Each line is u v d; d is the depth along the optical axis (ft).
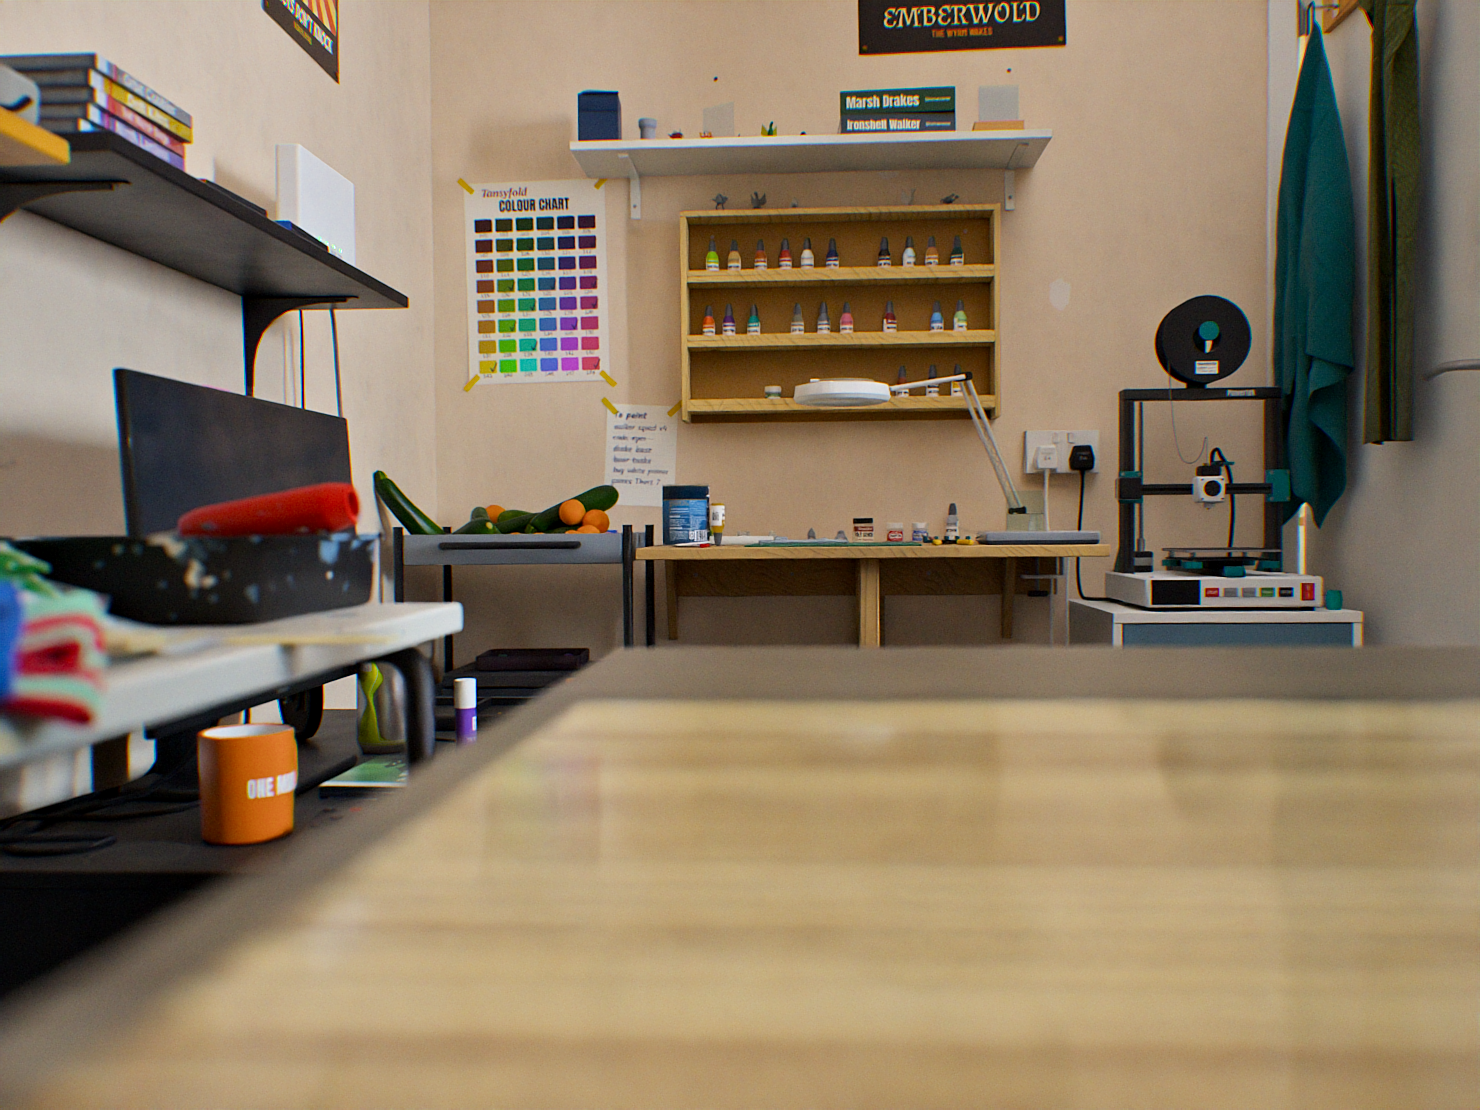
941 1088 0.486
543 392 8.769
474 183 8.758
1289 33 8.380
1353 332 7.679
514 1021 0.555
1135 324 8.528
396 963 0.630
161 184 3.923
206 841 3.730
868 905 0.719
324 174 5.707
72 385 4.498
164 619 2.523
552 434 8.772
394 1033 0.543
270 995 0.589
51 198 4.076
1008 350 8.580
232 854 3.578
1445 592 6.585
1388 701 1.532
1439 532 6.643
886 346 8.511
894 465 8.642
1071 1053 0.516
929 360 8.592
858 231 8.599
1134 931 0.669
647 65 8.673
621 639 8.779
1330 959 0.624
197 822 3.973
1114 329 8.536
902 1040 0.531
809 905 0.720
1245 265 8.477
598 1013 0.563
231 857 3.545
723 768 1.127
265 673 2.092
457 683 4.979
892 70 8.579
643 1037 0.536
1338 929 0.670
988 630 8.633
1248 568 8.524
